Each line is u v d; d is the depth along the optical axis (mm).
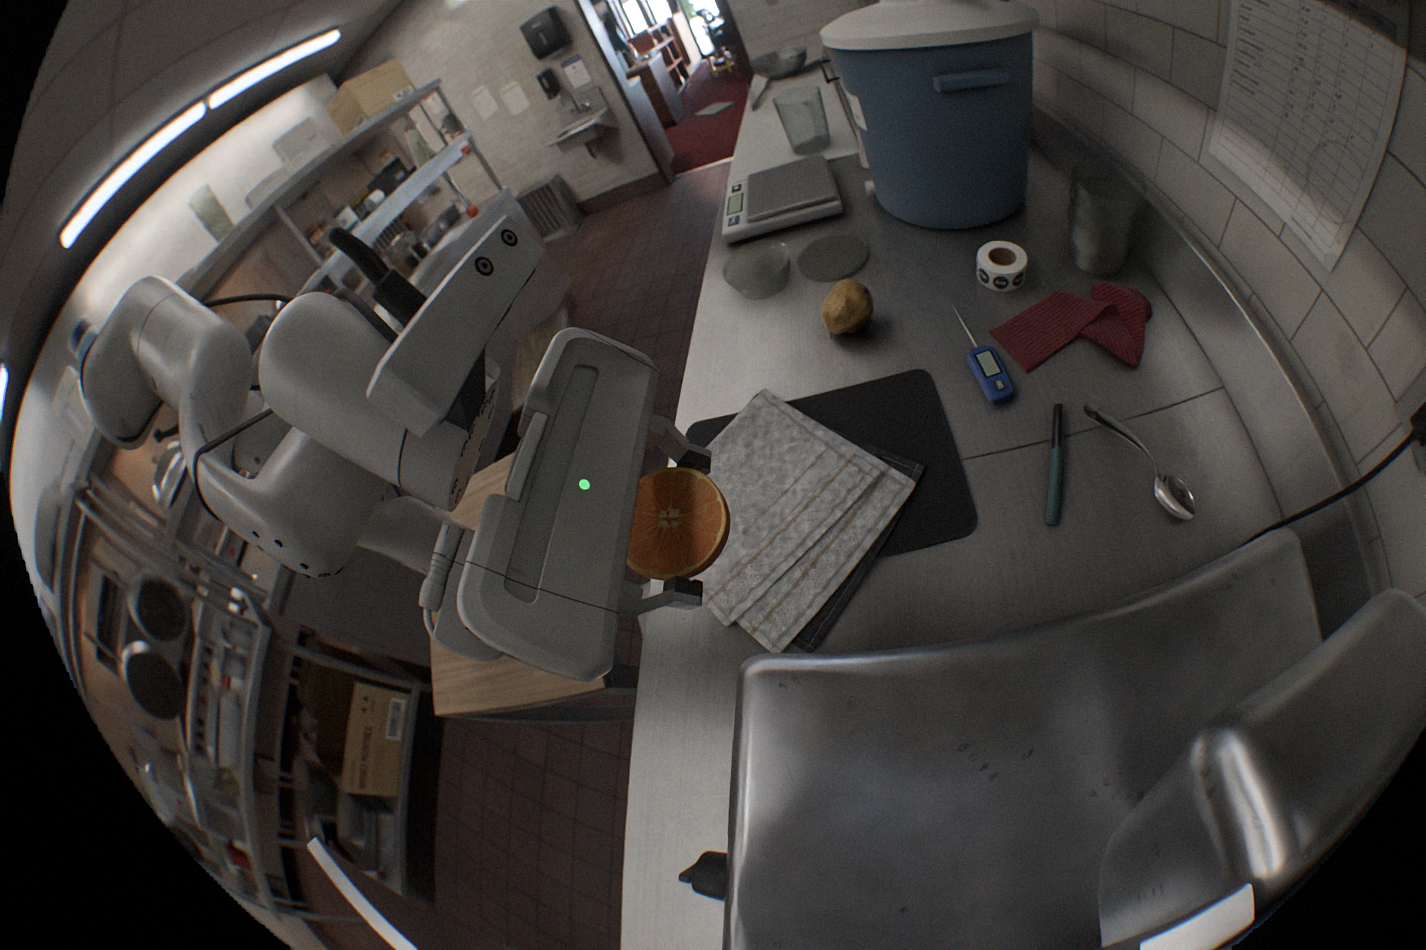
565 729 981
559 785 823
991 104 481
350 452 137
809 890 120
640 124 3101
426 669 1202
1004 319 516
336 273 1156
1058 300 493
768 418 518
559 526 176
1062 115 633
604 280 2792
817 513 418
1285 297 219
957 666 214
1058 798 119
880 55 481
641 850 209
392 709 807
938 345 528
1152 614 174
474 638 127
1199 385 342
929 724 192
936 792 155
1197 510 267
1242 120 219
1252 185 235
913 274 625
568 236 3589
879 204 773
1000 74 425
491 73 2656
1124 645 171
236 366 150
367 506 171
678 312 2277
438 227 1999
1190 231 371
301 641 1378
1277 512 207
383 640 914
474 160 3252
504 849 604
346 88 1098
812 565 387
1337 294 145
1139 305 418
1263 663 96
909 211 681
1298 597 105
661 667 361
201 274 537
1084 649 184
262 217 797
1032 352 465
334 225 2773
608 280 2772
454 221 2127
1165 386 364
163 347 92
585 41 2558
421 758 872
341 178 2829
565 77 2764
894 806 157
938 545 370
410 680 952
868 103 570
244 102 1172
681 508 237
